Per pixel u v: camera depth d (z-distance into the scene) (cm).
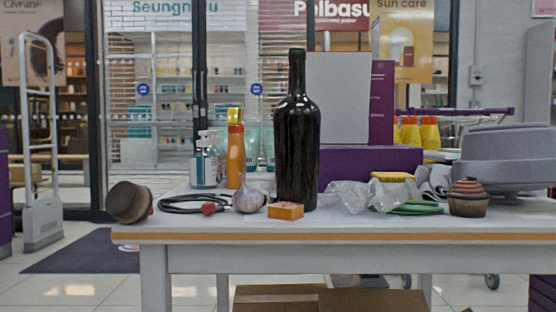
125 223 58.0
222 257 62.0
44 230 294.2
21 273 242.7
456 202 62.6
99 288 220.6
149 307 61.6
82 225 358.0
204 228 57.6
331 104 89.3
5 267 253.5
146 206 57.8
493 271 62.0
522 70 361.3
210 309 195.7
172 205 71.8
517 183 64.1
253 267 62.1
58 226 312.6
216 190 88.1
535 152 64.4
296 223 58.9
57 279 233.5
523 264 61.9
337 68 87.0
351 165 83.9
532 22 358.2
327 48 271.1
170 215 63.9
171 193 84.3
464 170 69.1
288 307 101.7
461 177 70.2
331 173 84.1
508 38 359.3
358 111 89.7
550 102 326.4
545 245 61.6
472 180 63.1
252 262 62.0
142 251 60.9
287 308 100.9
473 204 61.3
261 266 62.0
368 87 88.2
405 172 84.0
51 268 249.4
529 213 65.1
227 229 57.6
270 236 57.5
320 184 84.3
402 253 61.8
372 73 91.3
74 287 222.0
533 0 355.6
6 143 269.7
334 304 107.5
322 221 59.9
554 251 61.7
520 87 362.4
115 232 57.6
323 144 89.9
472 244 58.0
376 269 62.0
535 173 62.9
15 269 249.9
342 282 226.4
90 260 264.0
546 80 329.3
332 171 84.1
